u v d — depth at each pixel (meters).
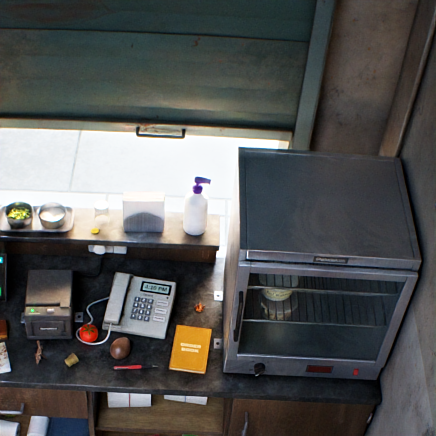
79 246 2.770
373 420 2.618
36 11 2.240
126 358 2.565
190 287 2.746
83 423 2.979
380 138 2.640
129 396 2.764
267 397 2.518
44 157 4.505
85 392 2.535
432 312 2.057
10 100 2.481
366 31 2.324
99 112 2.508
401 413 2.299
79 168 4.459
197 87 2.430
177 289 2.739
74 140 4.600
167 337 2.619
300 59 2.332
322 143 2.668
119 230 2.607
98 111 2.506
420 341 2.150
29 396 2.562
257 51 2.316
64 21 2.261
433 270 2.061
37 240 2.584
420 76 2.165
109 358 2.562
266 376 2.547
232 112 2.501
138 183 4.404
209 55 2.333
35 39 2.300
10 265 2.773
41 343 2.585
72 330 2.580
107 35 2.291
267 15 2.233
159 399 2.845
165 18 2.250
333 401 2.525
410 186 2.294
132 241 2.581
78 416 2.644
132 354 2.575
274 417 2.615
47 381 2.502
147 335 2.604
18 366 2.530
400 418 2.307
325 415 2.597
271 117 2.508
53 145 4.568
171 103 2.476
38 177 4.405
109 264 2.792
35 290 2.546
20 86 2.434
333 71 2.442
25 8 2.234
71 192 4.348
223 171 4.491
